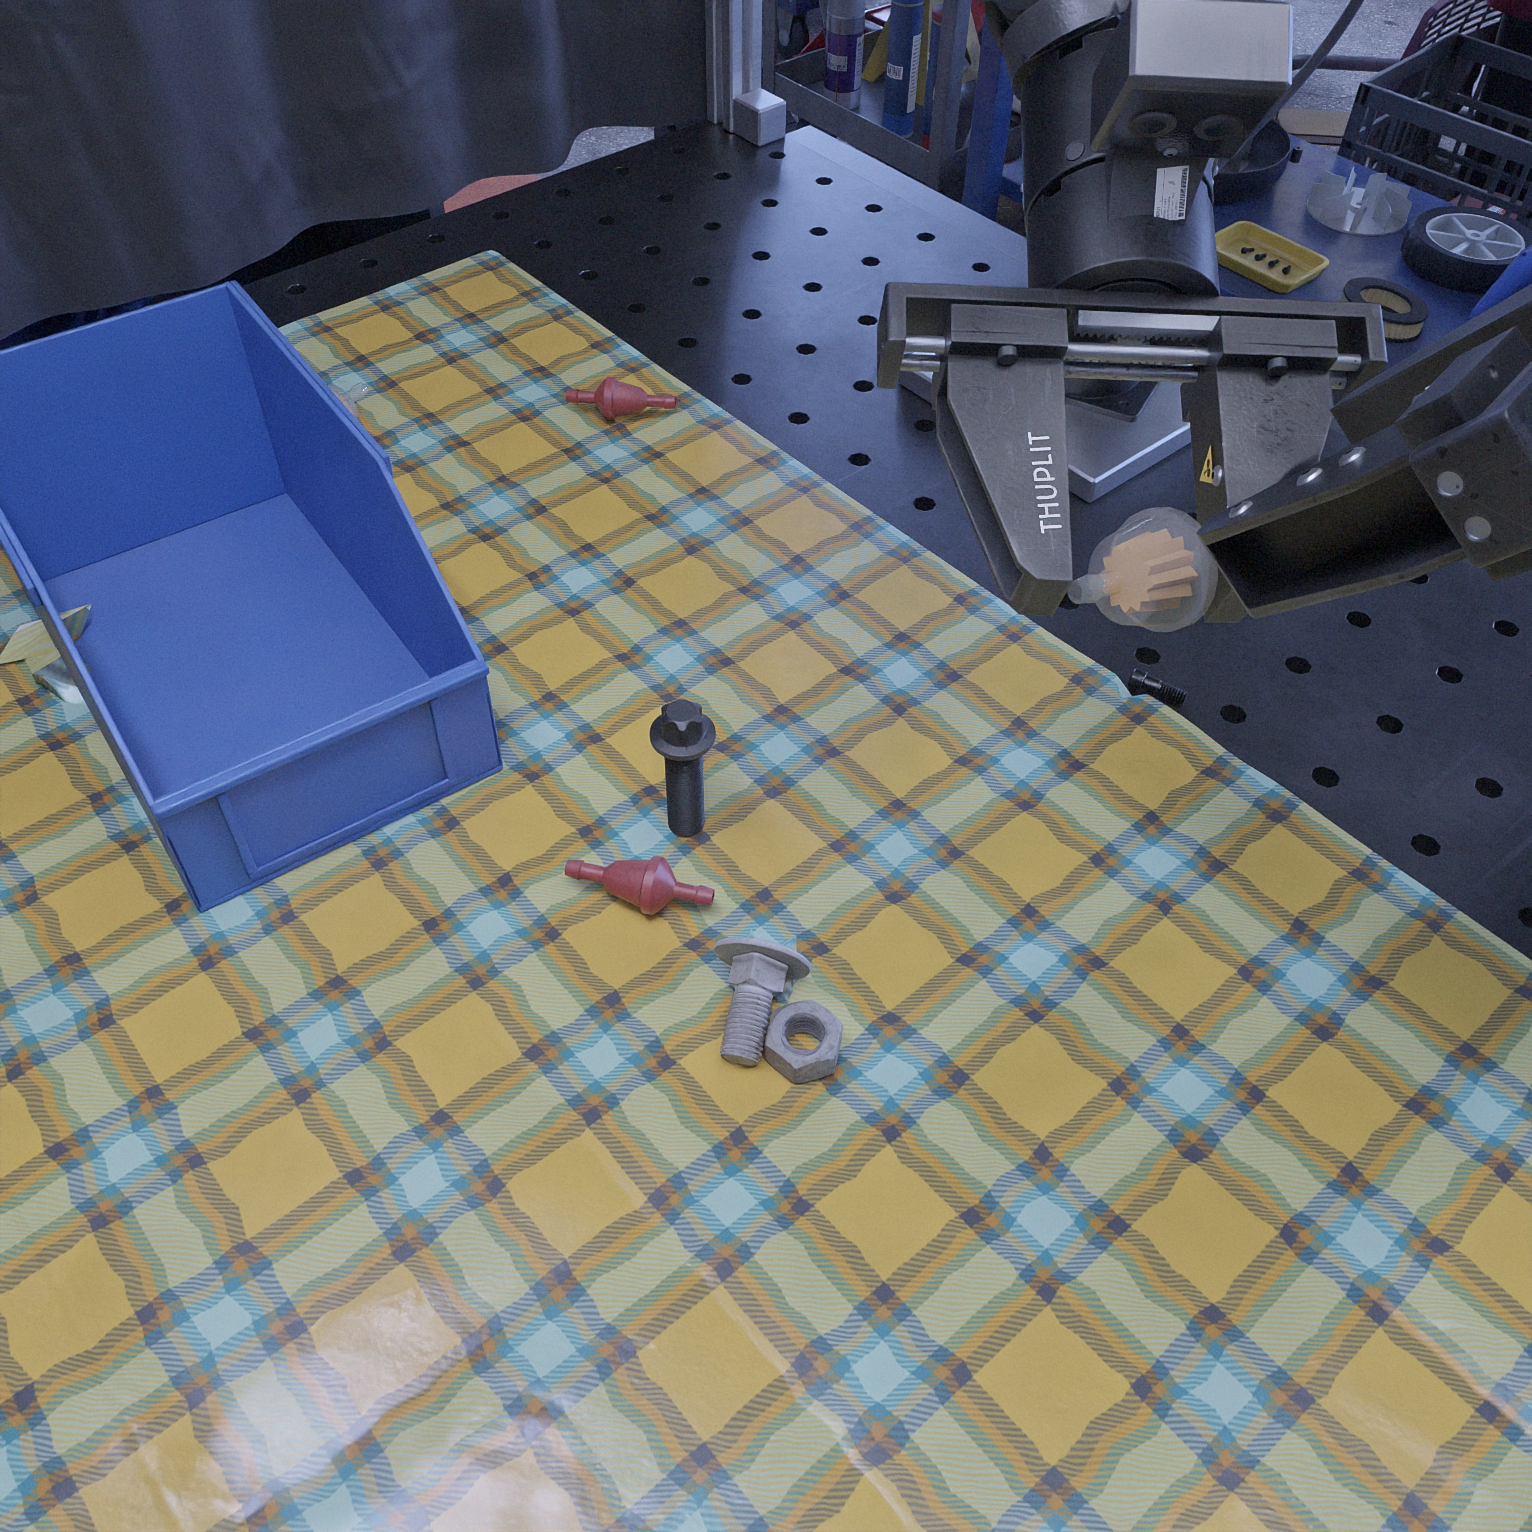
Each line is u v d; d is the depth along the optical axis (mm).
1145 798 633
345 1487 441
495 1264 488
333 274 922
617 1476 444
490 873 600
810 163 1035
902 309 422
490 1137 519
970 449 410
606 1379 463
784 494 775
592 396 808
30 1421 452
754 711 665
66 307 884
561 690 672
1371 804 635
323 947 574
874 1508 440
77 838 610
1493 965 578
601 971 569
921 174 2376
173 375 684
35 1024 548
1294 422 417
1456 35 2377
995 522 428
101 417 676
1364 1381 467
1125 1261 493
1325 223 2140
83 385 662
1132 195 413
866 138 2435
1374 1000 566
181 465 716
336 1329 473
